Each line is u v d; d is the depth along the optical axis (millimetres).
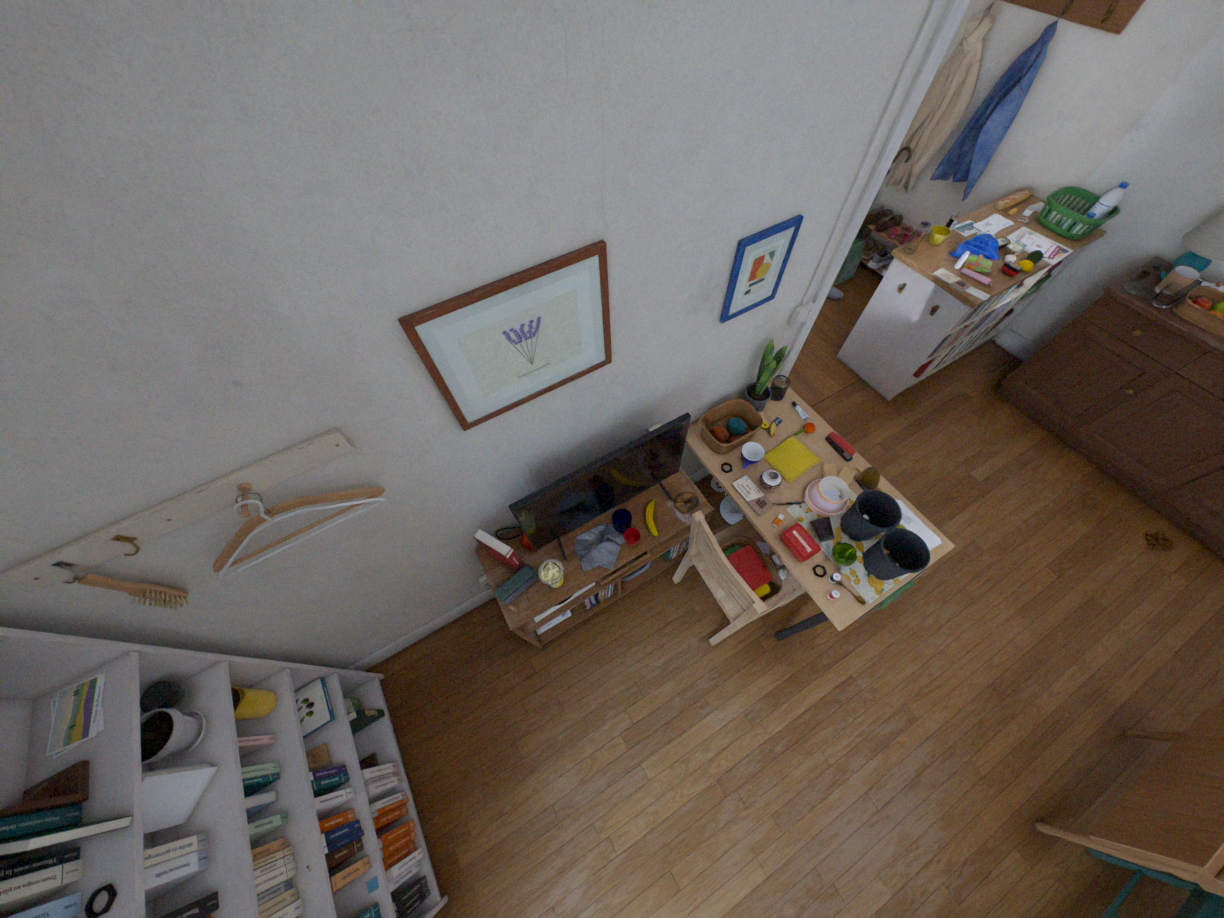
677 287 1258
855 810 1880
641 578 2340
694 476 2604
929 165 3051
